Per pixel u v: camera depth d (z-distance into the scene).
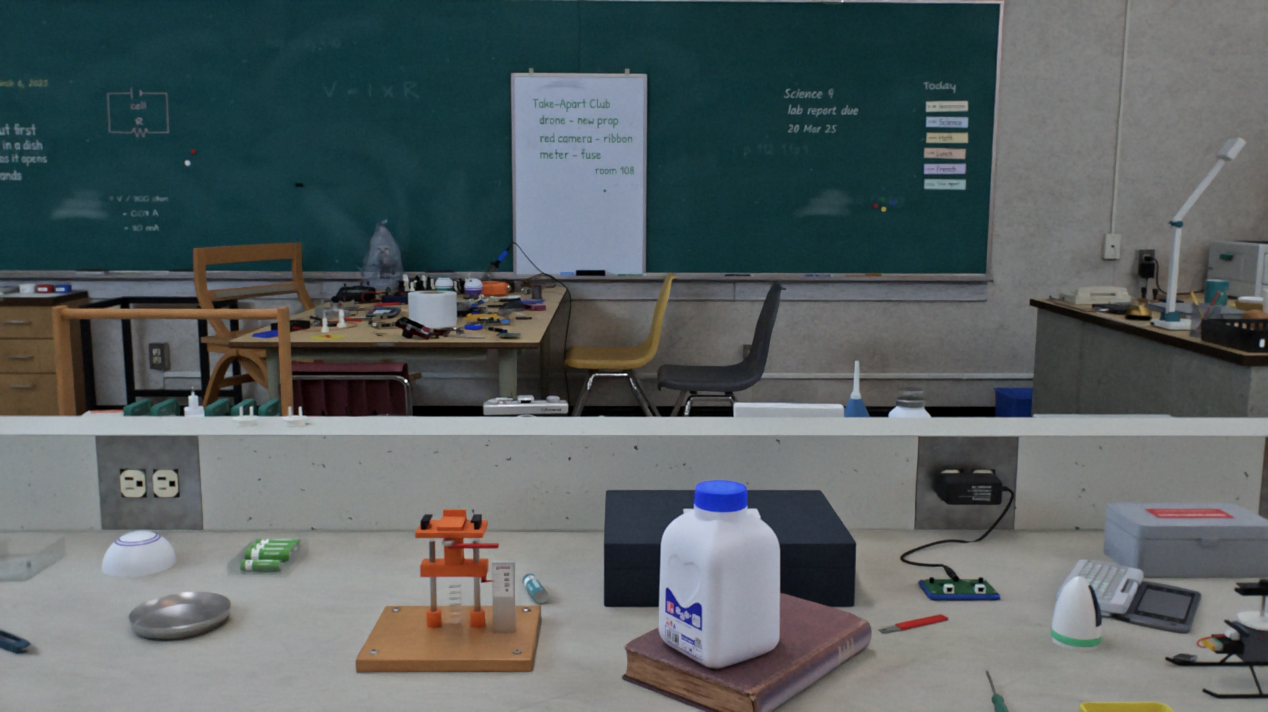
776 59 4.803
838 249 4.933
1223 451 1.287
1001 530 1.298
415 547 1.231
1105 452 1.285
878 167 4.880
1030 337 5.019
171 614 1.029
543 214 4.874
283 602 1.065
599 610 1.049
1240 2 4.807
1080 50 4.828
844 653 0.920
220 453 1.270
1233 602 1.076
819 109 4.838
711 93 4.821
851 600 1.059
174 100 4.791
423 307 3.395
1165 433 1.293
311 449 1.271
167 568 1.159
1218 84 4.859
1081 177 4.912
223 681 0.894
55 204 4.851
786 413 1.465
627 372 4.574
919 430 1.303
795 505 1.175
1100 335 3.798
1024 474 1.288
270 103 4.799
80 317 1.438
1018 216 4.934
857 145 4.864
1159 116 4.876
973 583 1.101
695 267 4.936
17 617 1.025
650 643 0.902
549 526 1.289
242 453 1.270
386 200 4.870
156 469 1.318
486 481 1.279
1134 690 0.885
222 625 1.009
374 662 0.911
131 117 4.799
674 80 4.810
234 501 1.279
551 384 5.019
